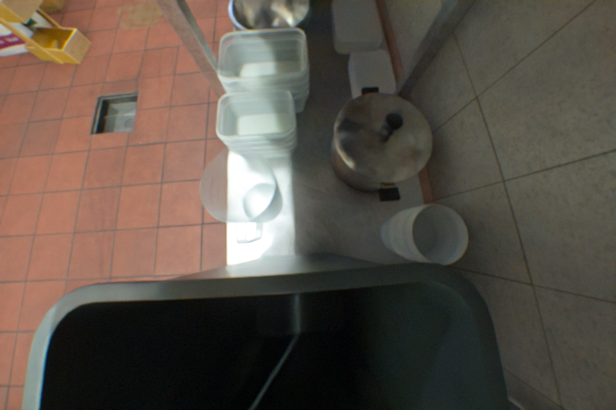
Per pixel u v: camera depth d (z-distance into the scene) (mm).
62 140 792
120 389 136
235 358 324
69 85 857
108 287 107
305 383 288
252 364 337
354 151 397
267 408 249
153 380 165
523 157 292
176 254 687
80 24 945
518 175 302
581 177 226
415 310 161
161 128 800
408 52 579
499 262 344
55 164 767
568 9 221
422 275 108
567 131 236
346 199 505
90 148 782
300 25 482
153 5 966
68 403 106
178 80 854
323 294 449
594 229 217
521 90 285
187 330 217
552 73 245
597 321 216
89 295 106
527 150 286
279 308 443
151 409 159
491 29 320
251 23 584
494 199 348
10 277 666
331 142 504
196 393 218
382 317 230
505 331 336
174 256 685
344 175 467
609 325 206
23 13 673
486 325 102
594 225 217
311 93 577
